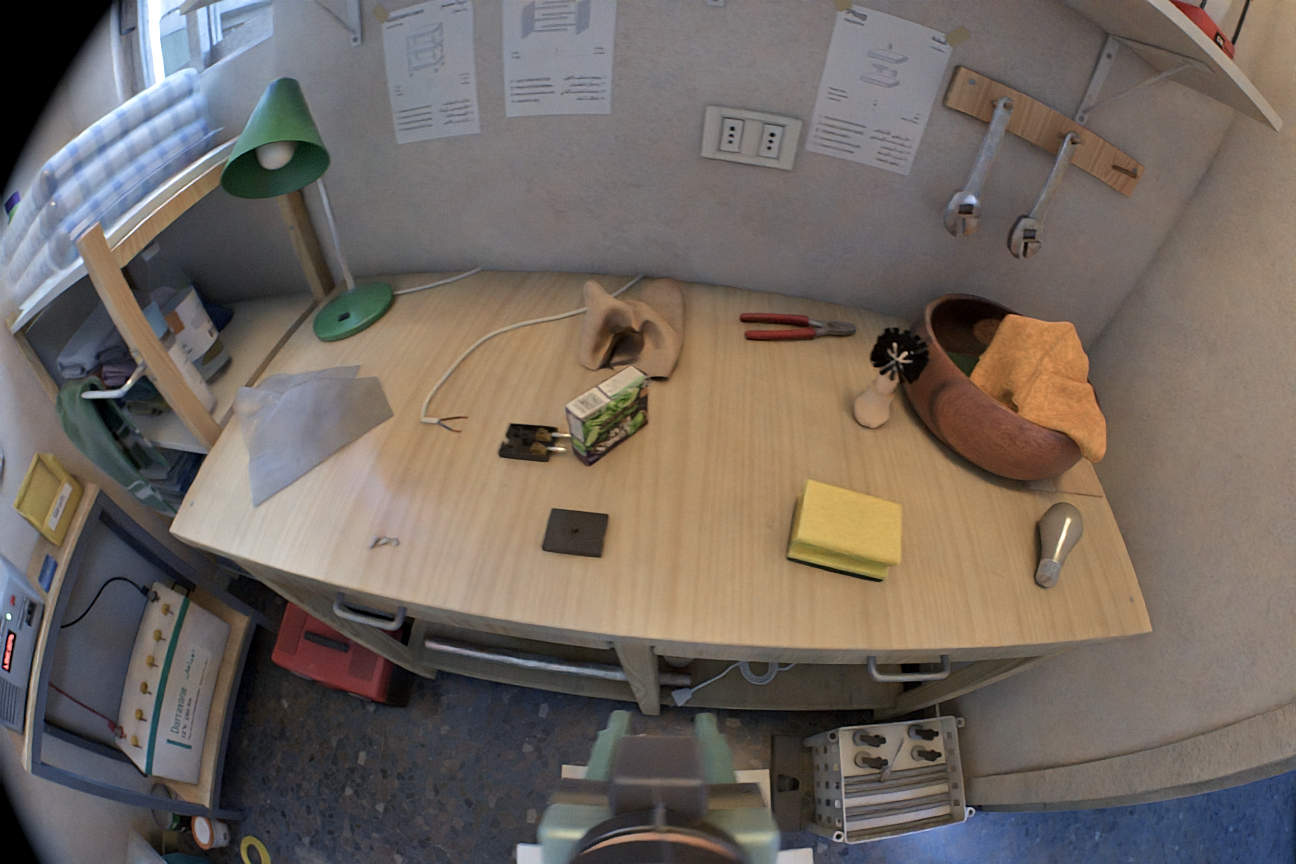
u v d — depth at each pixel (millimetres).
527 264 638
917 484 511
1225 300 406
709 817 135
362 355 498
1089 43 297
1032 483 542
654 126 474
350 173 446
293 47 236
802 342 626
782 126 473
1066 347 467
